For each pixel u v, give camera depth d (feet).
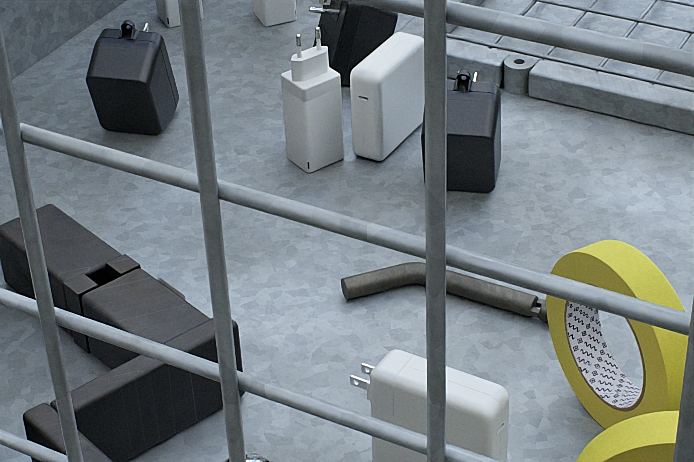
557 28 0.780
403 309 3.388
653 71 4.240
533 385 3.158
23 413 3.146
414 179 3.827
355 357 3.256
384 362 2.833
